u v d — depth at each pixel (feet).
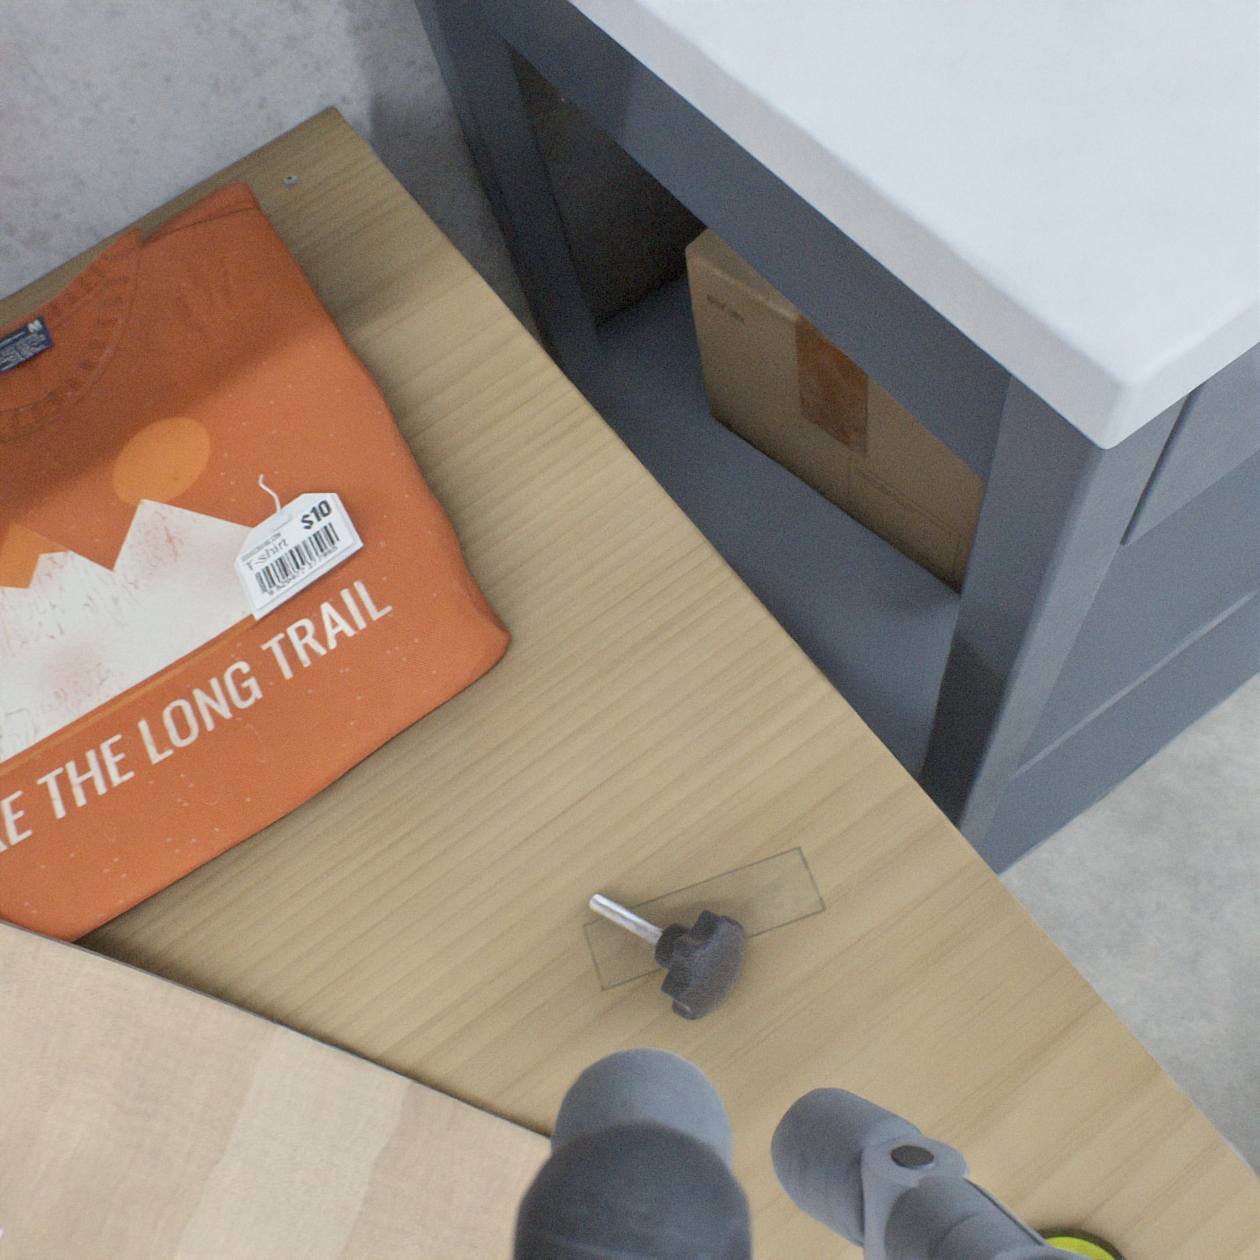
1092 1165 0.902
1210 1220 0.871
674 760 1.131
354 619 1.198
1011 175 0.811
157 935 1.141
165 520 1.314
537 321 2.311
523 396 1.394
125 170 1.653
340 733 1.143
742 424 2.208
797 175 0.929
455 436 1.383
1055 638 1.173
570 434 1.352
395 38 1.749
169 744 1.179
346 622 1.200
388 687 1.150
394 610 1.187
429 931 1.092
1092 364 0.732
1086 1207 0.889
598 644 1.209
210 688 1.204
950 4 0.910
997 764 1.541
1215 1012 3.125
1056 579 1.000
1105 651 1.916
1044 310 0.750
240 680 1.201
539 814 1.129
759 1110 0.965
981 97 0.854
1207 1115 3.013
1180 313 0.728
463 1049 1.033
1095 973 3.227
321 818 1.170
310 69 1.705
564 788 1.138
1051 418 0.835
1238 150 0.784
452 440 1.381
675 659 1.184
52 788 1.163
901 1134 0.548
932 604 2.016
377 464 1.290
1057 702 1.889
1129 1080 0.925
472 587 1.247
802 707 1.133
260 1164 1.003
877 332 1.170
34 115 1.527
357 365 1.383
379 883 1.125
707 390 2.220
